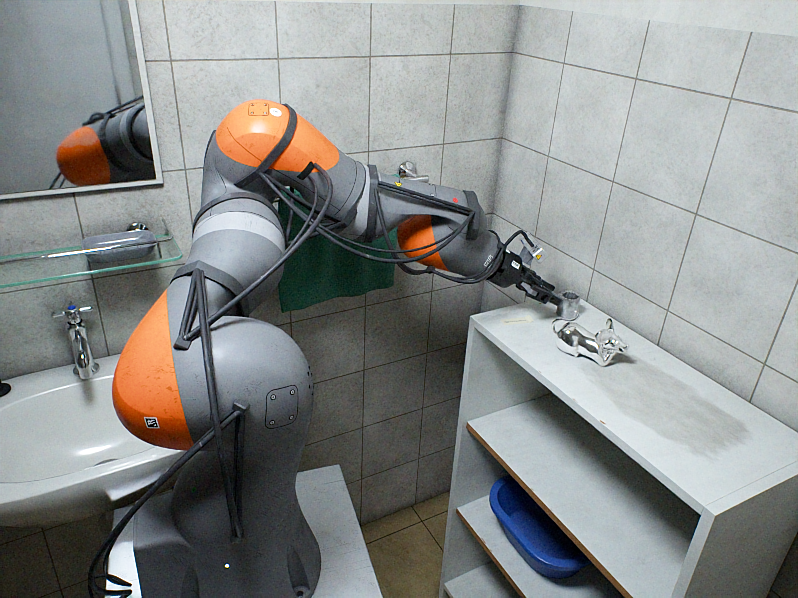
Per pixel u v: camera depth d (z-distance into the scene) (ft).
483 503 5.261
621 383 3.727
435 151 4.872
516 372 4.800
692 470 3.108
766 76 3.199
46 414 3.967
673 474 3.076
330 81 4.219
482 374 4.616
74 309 3.917
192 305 2.535
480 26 4.583
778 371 3.443
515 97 4.892
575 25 4.225
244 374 2.403
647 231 4.022
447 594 5.743
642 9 3.752
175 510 2.802
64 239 3.857
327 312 5.056
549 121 4.612
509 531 4.650
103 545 2.359
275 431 2.513
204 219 2.949
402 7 4.236
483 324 4.263
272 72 4.010
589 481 4.275
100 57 3.488
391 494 6.485
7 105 3.385
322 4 3.976
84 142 3.633
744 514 3.026
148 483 3.533
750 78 3.270
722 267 3.610
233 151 3.184
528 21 4.610
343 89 4.288
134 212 3.983
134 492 3.535
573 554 4.839
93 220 3.888
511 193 5.163
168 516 2.869
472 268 3.988
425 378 5.960
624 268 4.250
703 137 3.559
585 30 4.158
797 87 3.083
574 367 3.853
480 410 4.793
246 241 2.842
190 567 2.811
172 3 3.581
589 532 3.893
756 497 3.002
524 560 4.783
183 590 2.866
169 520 2.851
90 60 3.472
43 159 3.574
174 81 3.760
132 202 3.950
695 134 3.598
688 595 3.147
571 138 4.449
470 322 4.371
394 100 4.510
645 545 3.829
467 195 3.829
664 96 3.728
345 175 3.456
